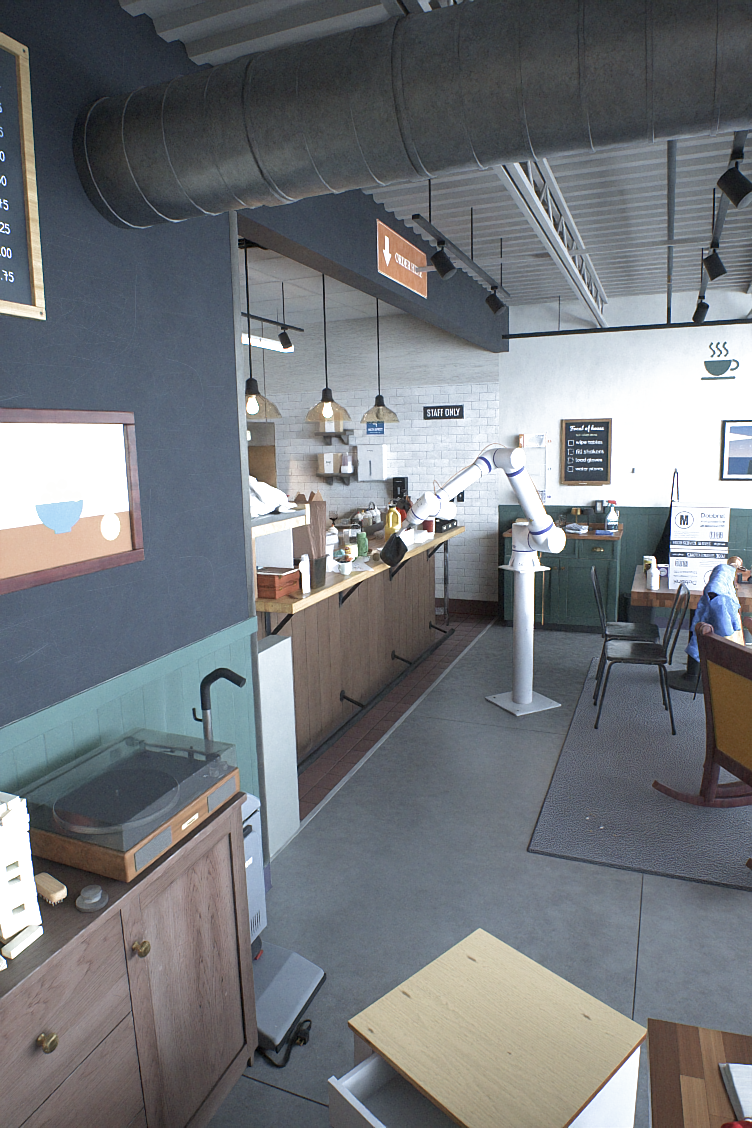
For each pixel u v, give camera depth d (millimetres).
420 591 5523
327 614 3999
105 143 1693
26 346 1641
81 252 1781
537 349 6505
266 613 3365
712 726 3184
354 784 3667
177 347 2157
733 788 3263
